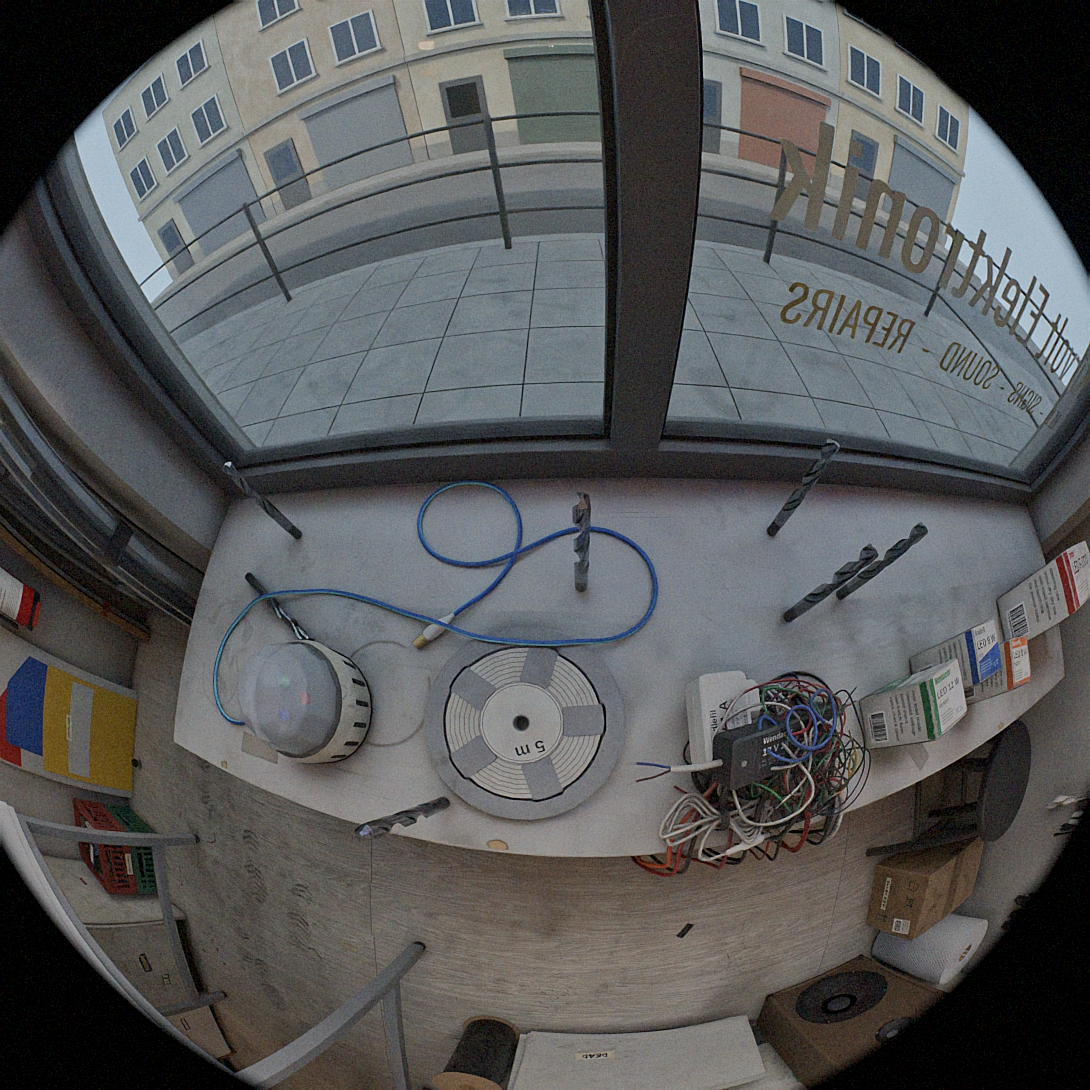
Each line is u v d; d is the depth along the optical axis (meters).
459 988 0.529
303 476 0.467
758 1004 0.361
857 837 0.594
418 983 0.532
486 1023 0.437
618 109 0.123
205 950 0.438
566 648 0.354
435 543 0.438
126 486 0.311
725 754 0.230
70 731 0.550
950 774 0.548
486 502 0.455
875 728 0.261
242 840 0.739
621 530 0.422
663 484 0.443
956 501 0.379
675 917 0.607
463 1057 0.275
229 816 0.776
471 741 0.322
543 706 0.332
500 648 0.375
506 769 0.309
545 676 0.344
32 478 0.158
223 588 0.442
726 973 0.470
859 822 0.616
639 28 0.064
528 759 0.310
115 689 0.863
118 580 0.824
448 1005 0.489
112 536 0.301
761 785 0.223
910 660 0.299
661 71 0.092
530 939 0.617
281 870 0.702
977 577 0.318
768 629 0.352
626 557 0.407
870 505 0.399
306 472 0.459
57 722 0.496
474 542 0.433
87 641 0.789
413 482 0.476
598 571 0.403
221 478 0.467
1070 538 0.229
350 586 0.423
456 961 0.582
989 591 0.302
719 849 0.684
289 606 0.419
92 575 0.853
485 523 0.443
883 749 0.264
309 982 0.479
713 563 0.393
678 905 0.624
